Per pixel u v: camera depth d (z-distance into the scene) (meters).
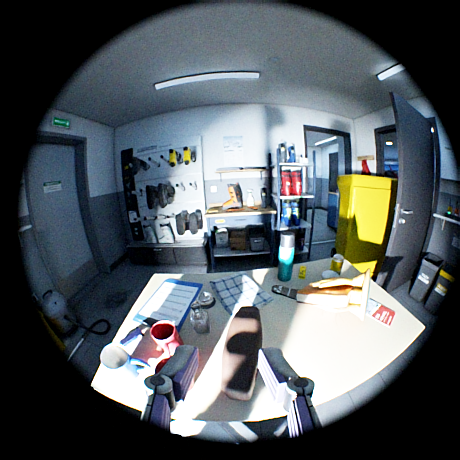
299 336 0.396
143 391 0.186
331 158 4.505
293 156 1.911
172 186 2.106
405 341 0.210
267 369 0.051
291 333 0.415
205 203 2.290
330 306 0.413
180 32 0.508
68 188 1.242
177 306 0.551
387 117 1.277
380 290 0.492
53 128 0.672
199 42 0.664
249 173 2.266
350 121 2.052
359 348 0.281
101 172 1.740
